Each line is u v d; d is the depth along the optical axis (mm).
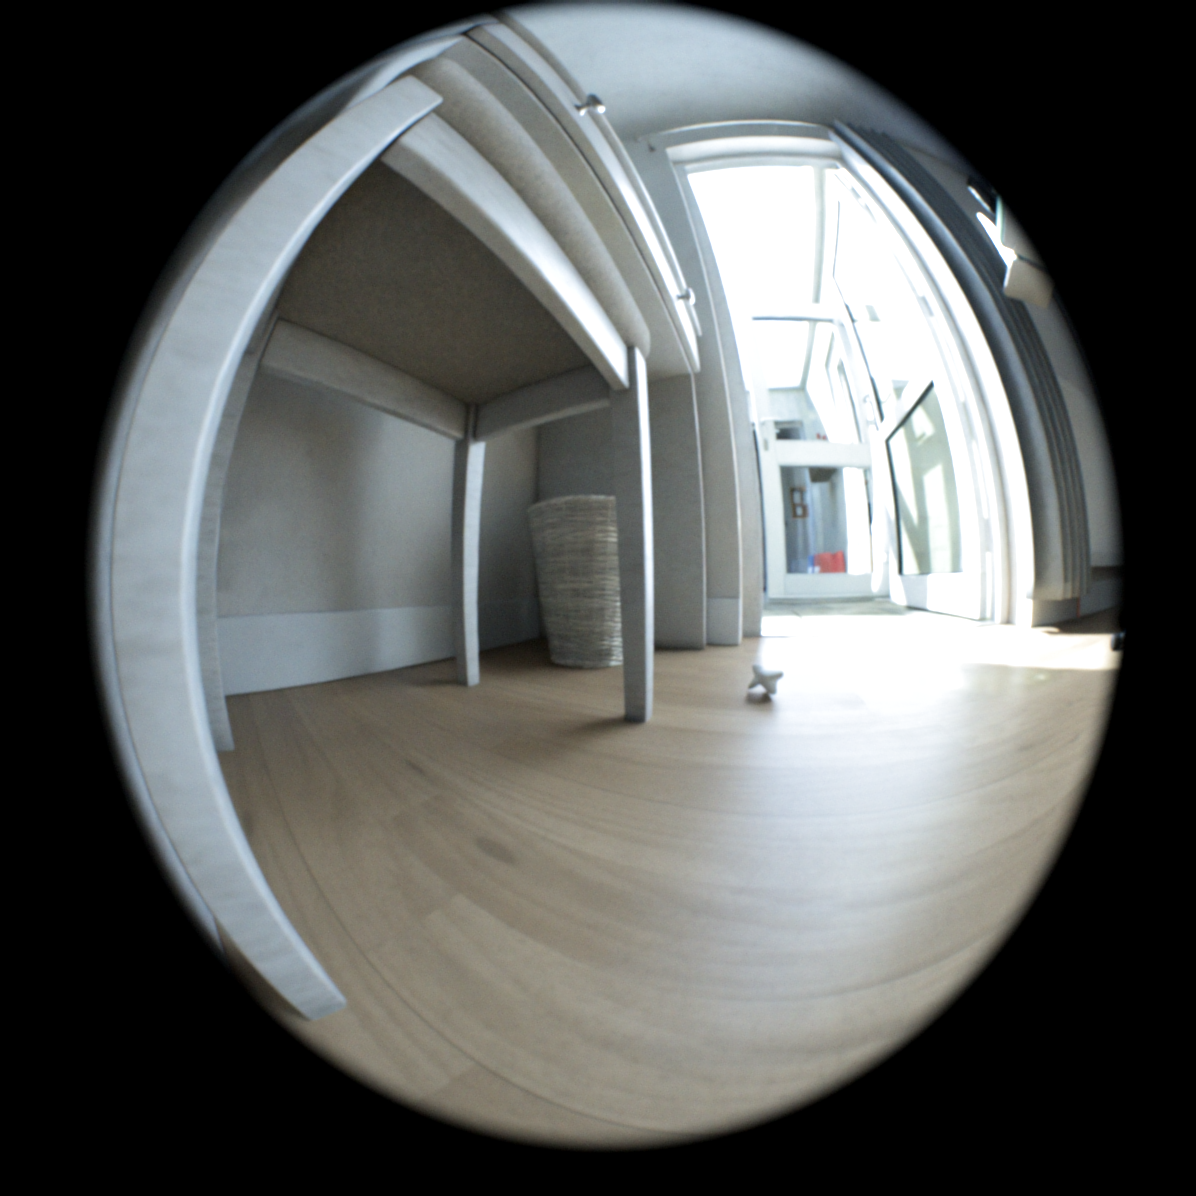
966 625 525
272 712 225
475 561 465
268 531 294
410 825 149
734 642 725
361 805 151
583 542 546
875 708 276
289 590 329
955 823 77
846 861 103
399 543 524
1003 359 247
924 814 102
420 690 407
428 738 272
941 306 449
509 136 88
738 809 177
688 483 715
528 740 294
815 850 121
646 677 339
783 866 118
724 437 750
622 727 328
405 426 519
